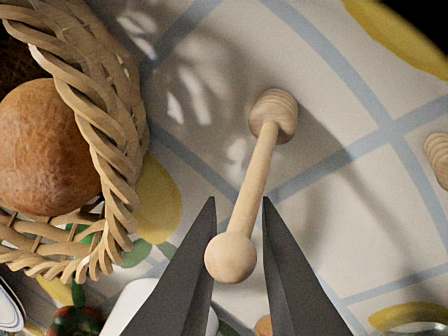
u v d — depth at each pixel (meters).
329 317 0.070
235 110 0.141
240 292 0.263
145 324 0.075
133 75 0.131
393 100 0.102
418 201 0.138
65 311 0.349
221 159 0.170
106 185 0.122
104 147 0.104
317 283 0.075
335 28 0.086
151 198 0.212
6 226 0.210
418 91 0.091
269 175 0.167
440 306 0.187
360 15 0.074
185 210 0.211
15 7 0.059
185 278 0.081
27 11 0.061
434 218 0.140
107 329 0.266
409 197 0.139
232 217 0.084
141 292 0.273
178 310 0.076
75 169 0.146
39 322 0.488
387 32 0.075
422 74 0.083
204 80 0.132
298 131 0.139
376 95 0.104
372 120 0.116
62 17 0.082
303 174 0.158
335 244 0.188
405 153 0.121
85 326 0.356
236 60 0.118
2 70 0.140
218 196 0.192
